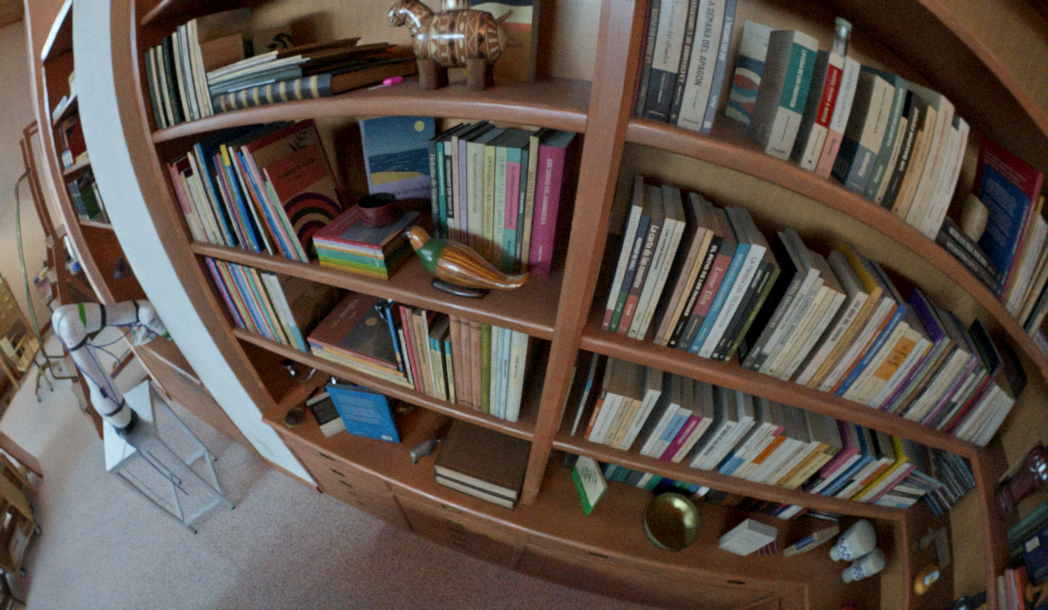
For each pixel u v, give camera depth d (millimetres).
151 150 598
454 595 1532
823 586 835
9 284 1741
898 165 258
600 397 722
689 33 288
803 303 443
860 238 598
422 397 903
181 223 763
